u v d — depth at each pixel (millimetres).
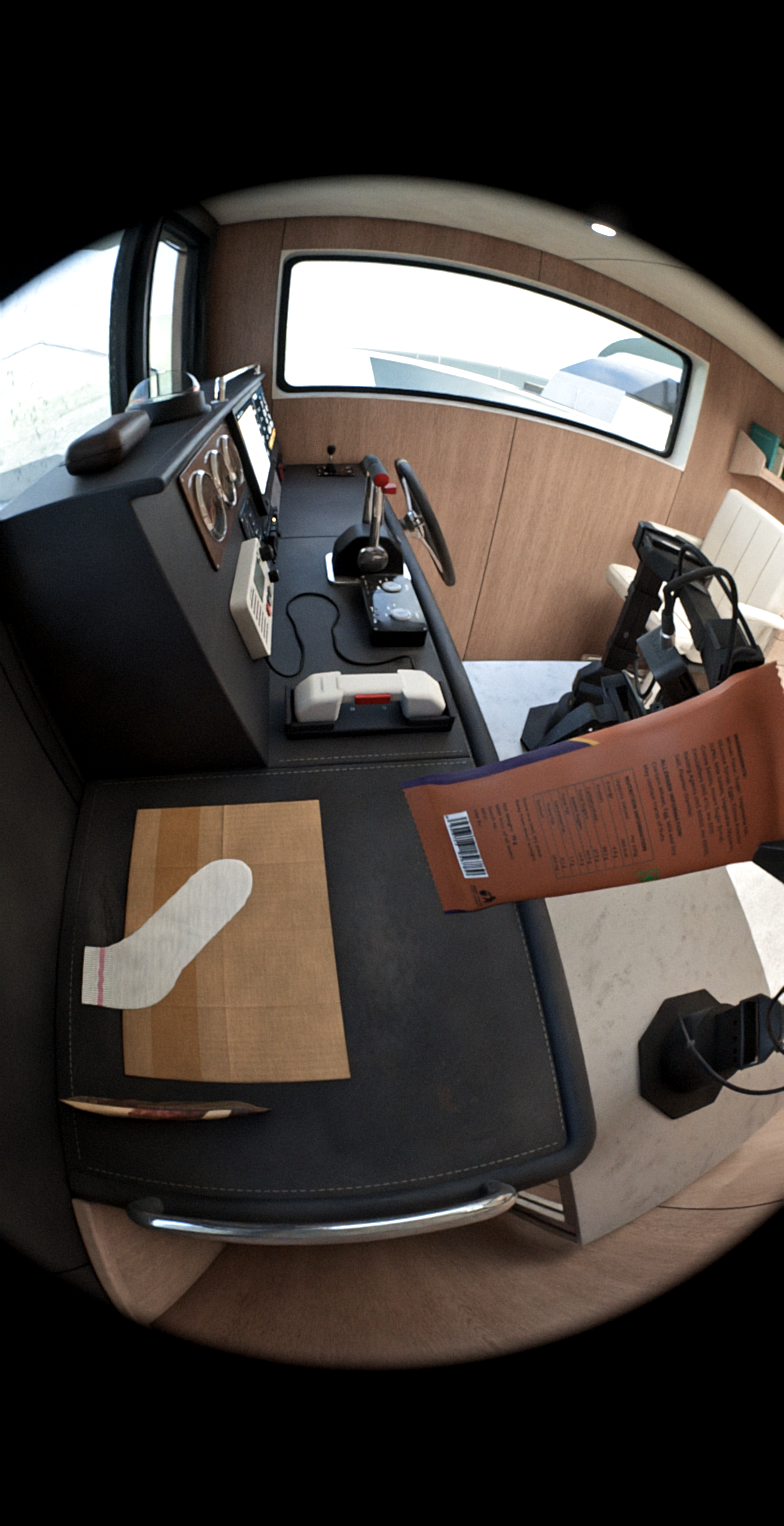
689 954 603
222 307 799
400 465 996
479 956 445
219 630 477
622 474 1389
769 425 1012
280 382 1132
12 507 278
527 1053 382
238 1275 389
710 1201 295
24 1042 285
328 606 778
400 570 841
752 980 562
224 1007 391
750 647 305
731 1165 378
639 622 623
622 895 669
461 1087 362
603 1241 347
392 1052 382
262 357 986
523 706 905
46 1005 346
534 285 799
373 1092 357
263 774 560
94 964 396
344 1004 408
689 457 1277
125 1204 237
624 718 365
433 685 604
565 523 1584
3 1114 206
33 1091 267
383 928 458
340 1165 309
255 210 402
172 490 380
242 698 517
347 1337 194
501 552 1687
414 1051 383
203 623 431
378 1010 407
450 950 448
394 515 1034
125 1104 275
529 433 1278
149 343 492
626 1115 451
